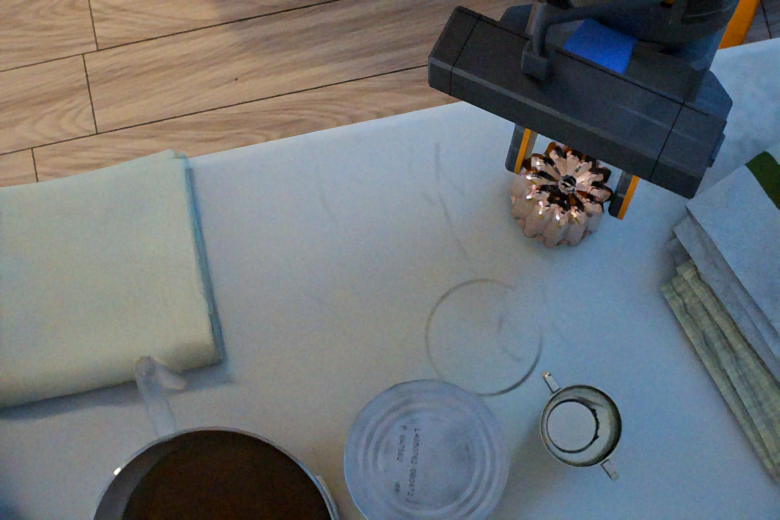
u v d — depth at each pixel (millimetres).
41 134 1509
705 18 611
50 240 763
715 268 754
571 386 714
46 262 761
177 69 1518
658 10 602
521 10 701
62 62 1519
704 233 754
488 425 656
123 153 1506
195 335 747
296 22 1524
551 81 590
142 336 751
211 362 751
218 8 1526
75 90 1515
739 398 755
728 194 753
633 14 607
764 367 753
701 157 577
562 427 753
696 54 639
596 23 617
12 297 756
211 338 746
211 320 757
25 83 1516
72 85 1515
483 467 654
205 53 1520
